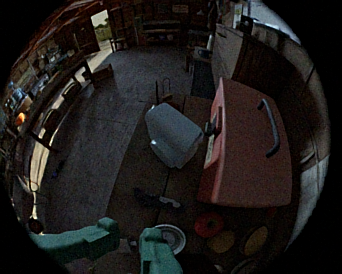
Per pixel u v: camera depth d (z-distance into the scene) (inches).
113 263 5.81
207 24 46.41
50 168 45.94
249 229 7.02
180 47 120.06
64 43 109.69
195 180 11.04
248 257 4.57
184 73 81.14
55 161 48.47
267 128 7.41
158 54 106.24
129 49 128.26
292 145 8.17
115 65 99.99
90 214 35.59
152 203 9.60
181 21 92.75
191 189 10.61
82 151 51.54
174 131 7.90
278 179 5.11
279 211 6.73
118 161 48.50
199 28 96.18
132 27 106.55
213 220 7.02
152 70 85.60
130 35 121.87
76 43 124.65
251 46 7.77
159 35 109.22
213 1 25.66
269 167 5.75
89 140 54.73
